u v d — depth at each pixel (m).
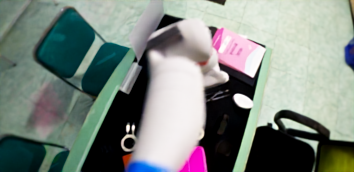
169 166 0.150
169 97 0.186
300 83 1.619
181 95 0.188
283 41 1.785
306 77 1.639
